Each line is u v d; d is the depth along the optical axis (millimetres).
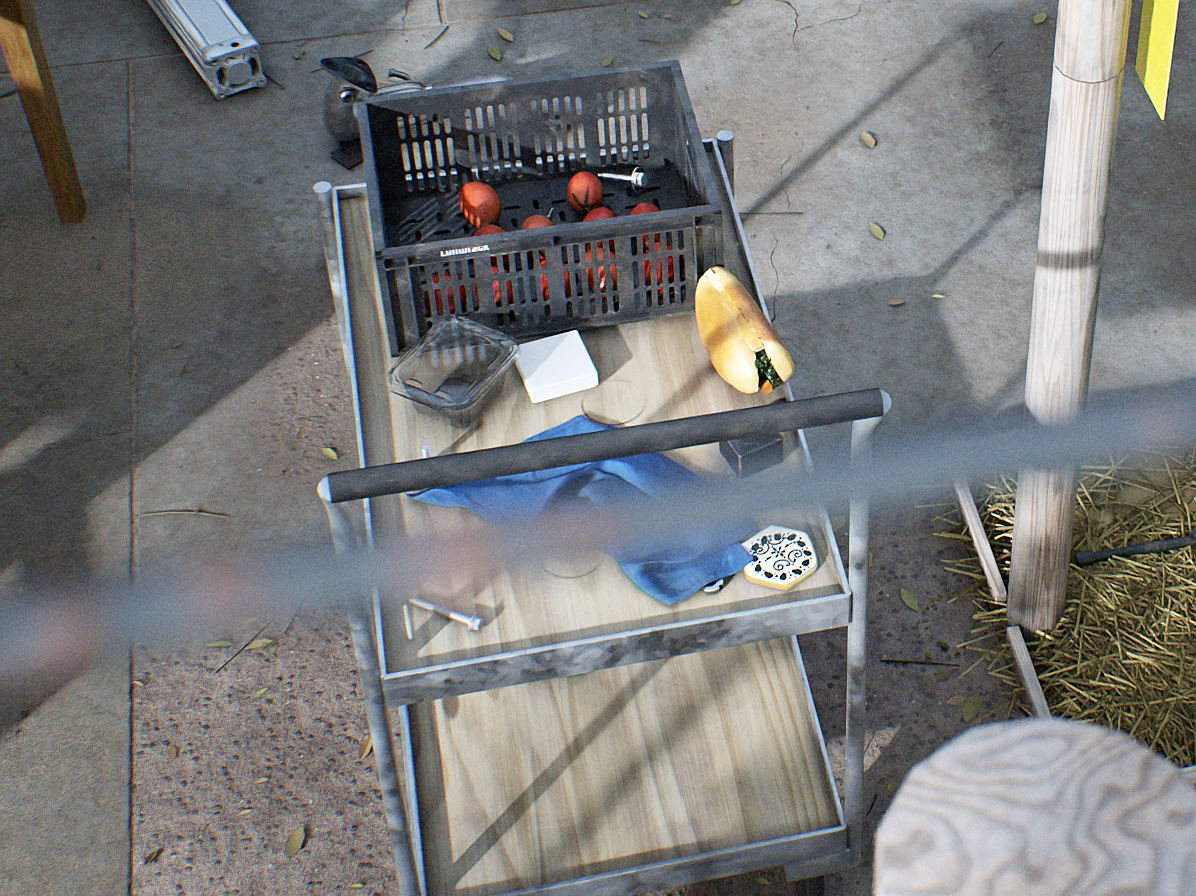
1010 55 4331
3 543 3380
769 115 4172
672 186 3031
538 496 2625
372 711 2454
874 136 4139
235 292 3787
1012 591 3222
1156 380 3699
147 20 4325
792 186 4029
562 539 85
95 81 4185
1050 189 2741
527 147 2994
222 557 83
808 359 3711
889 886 511
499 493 2627
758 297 2873
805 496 87
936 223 3968
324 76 4218
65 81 4182
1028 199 4022
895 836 520
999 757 536
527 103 2949
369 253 2937
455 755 2884
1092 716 3143
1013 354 3734
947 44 4350
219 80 4156
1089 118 2649
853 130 4150
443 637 2487
